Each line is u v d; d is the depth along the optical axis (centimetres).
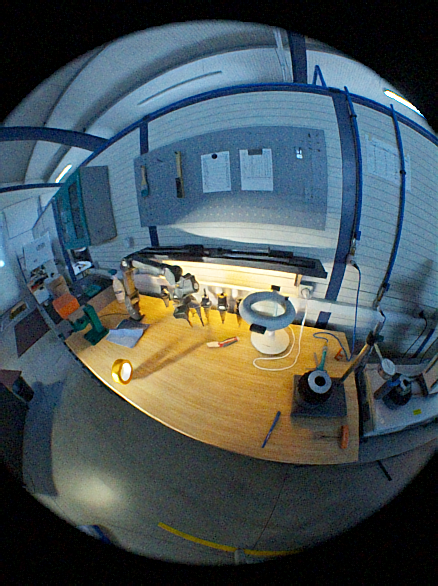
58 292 98.4
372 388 43.3
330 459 24.7
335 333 74.7
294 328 83.0
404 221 37.4
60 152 217.7
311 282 77.9
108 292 116.6
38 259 147.8
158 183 79.3
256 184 63.2
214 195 73.3
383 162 29.6
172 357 72.4
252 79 111.9
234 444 37.9
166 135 62.4
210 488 59.6
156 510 36.9
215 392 56.4
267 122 44.8
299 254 73.7
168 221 90.4
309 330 80.1
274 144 49.4
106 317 100.4
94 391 128.0
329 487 38.0
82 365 95.5
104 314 103.6
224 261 71.3
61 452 53.7
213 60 68.6
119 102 129.5
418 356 55.2
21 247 311.5
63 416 89.7
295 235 70.0
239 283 95.9
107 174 87.5
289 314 39.1
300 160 49.3
